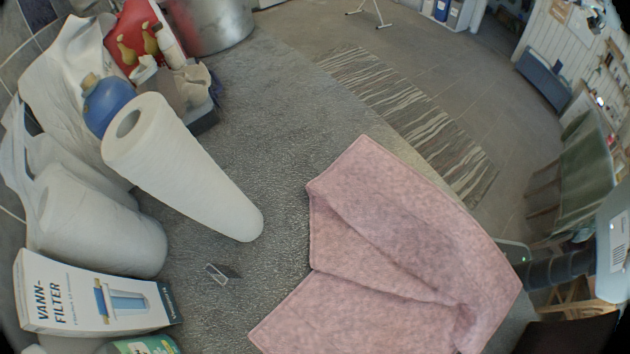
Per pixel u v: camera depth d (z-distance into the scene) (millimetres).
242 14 554
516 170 1237
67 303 76
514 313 187
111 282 158
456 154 1362
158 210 345
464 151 1367
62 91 168
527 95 1673
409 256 259
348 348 219
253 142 399
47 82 136
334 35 2277
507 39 2490
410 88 1718
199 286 276
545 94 1547
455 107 1595
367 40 2183
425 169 341
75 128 215
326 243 291
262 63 531
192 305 261
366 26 2384
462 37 2302
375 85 1760
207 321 248
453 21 2287
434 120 1528
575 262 257
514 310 190
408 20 2510
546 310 518
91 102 131
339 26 2406
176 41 458
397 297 243
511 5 2515
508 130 1434
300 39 2278
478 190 1213
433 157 1368
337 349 219
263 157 381
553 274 358
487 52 2122
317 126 404
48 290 60
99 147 263
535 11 1123
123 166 95
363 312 243
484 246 258
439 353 176
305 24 2501
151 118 102
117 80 152
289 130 405
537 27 1263
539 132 1391
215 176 178
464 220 285
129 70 409
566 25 735
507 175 1230
